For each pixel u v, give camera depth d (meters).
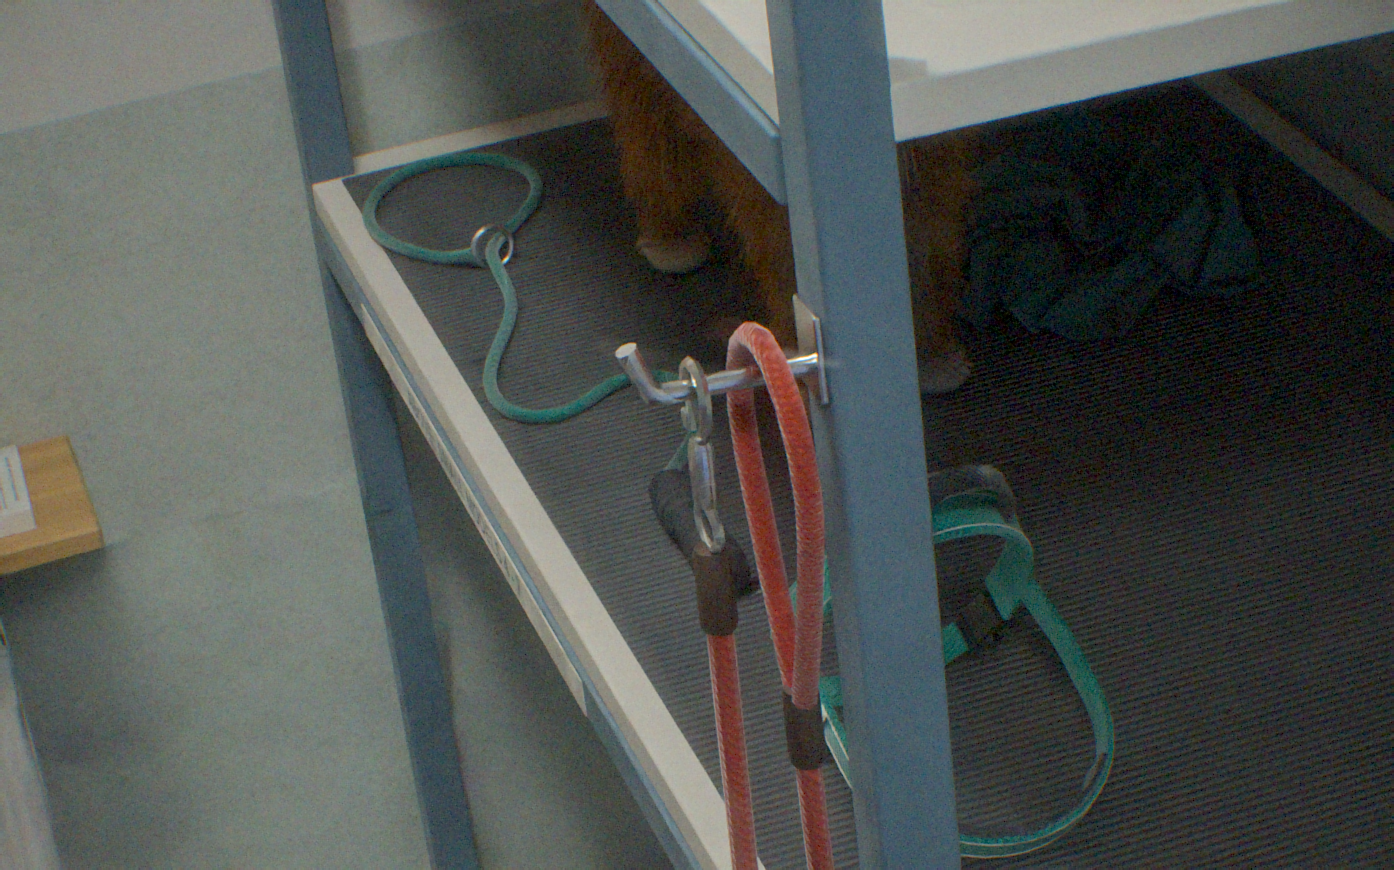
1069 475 1.853
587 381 2.013
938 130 1.147
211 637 2.520
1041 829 1.555
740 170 1.917
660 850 2.734
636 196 2.142
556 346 2.057
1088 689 1.608
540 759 2.658
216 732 2.560
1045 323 1.959
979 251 1.985
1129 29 1.152
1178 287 2.004
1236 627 1.705
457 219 2.230
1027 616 1.738
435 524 2.531
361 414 2.410
